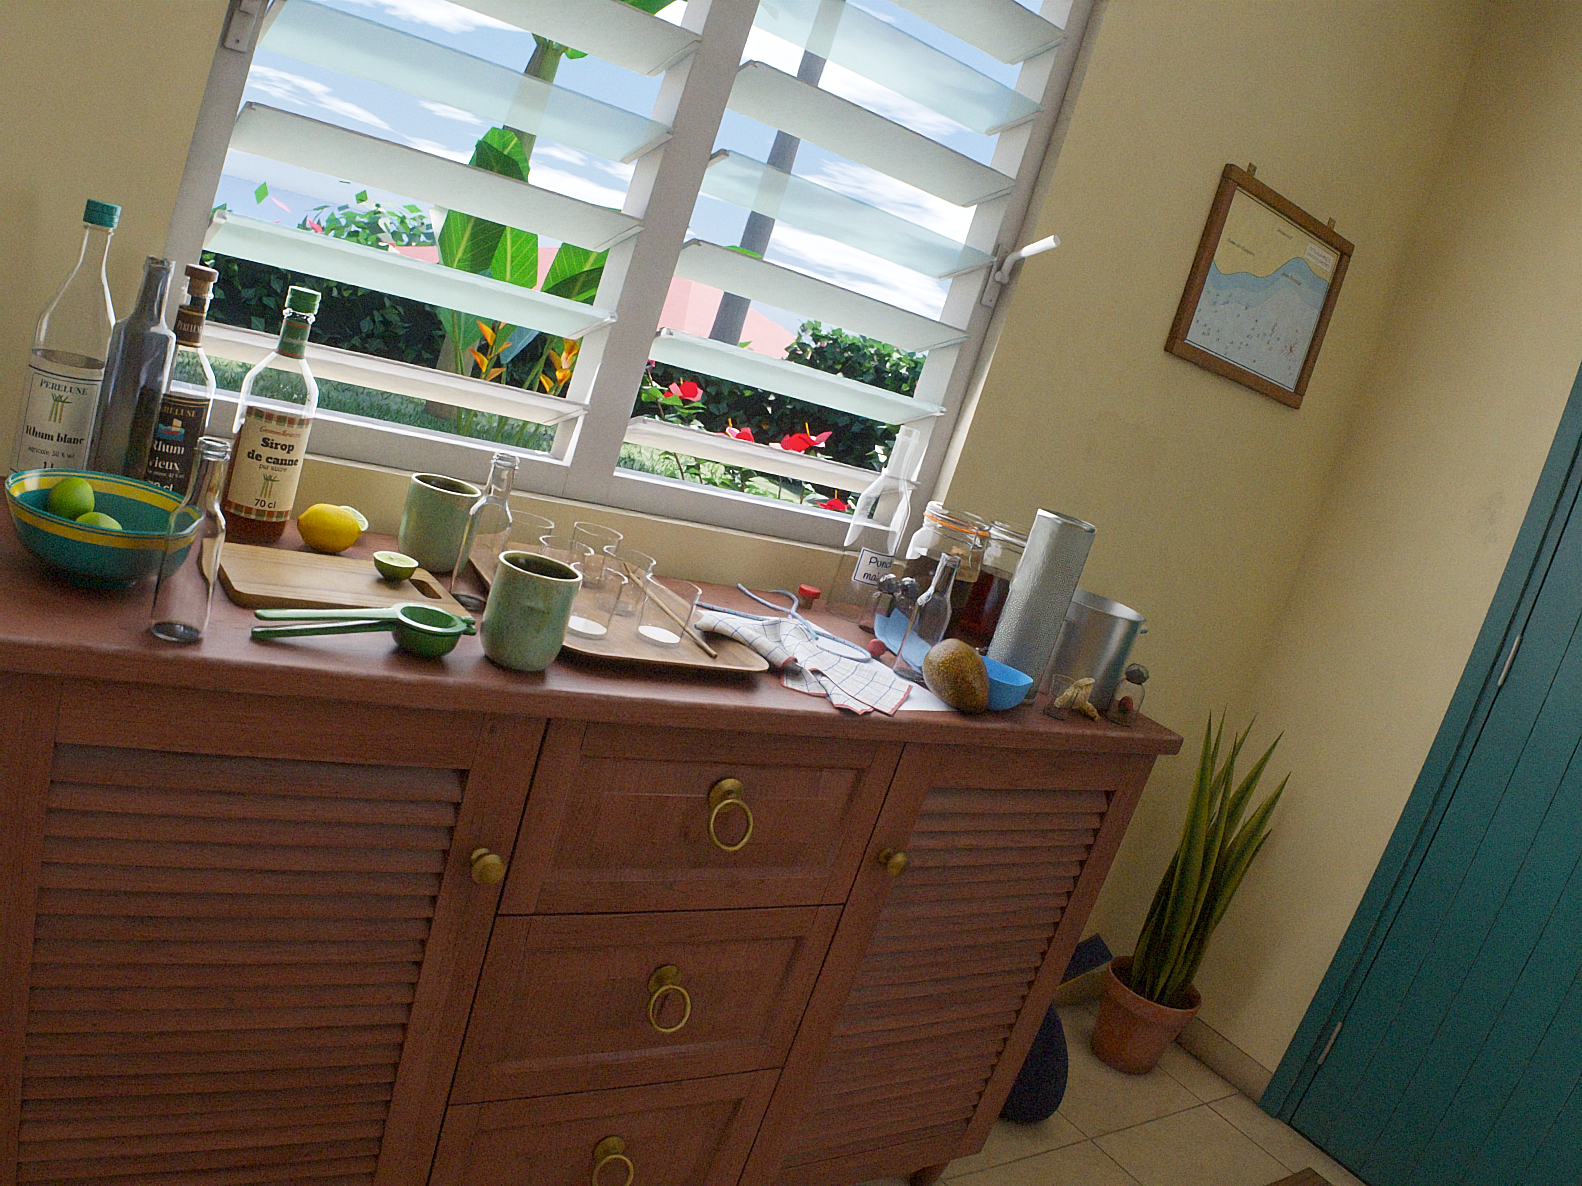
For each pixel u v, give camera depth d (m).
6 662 0.840
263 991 1.091
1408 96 2.273
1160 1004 2.454
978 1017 1.737
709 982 1.395
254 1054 1.108
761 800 1.336
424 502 1.321
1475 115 2.343
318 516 1.270
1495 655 2.208
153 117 1.166
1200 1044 2.619
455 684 1.059
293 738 1.016
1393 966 2.296
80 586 0.975
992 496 2.009
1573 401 2.129
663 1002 1.367
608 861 1.259
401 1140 1.231
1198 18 1.893
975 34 1.792
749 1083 1.499
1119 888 2.655
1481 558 2.265
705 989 1.396
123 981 1.002
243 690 0.954
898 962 1.576
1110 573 2.245
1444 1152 2.139
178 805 0.982
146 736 0.943
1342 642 2.494
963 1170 1.996
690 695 1.225
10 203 1.119
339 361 1.408
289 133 1.289
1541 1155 1.993
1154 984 2.467
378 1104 1.209
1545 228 2.208
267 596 1.071
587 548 1.637
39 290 1.164
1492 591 2.239
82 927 0.968
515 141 4.327
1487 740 2.210
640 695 1.178
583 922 1.261
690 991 1.384
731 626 1.399
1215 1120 2.373
